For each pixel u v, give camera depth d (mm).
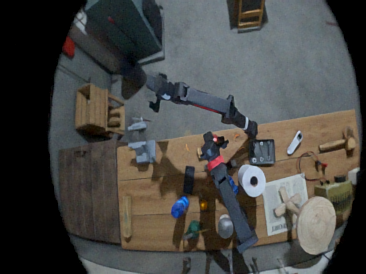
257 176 735
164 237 991
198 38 2096
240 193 955
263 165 953
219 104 629
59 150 1243
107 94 1767
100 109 1649
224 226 865
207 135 685
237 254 861
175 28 2172
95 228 1093
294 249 780
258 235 909
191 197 996
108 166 1133
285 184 917
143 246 1004
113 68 2163
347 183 724
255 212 928
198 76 2029
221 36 2049
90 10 1241
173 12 2214
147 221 1020
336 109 1714
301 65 1844
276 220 900
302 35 1886
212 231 952
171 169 1037
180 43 2128
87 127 1546
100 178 1132
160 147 1067
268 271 668
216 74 1995
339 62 1766
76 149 1203
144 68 2169
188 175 1007
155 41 1878
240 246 506
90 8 1220
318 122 929
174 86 653
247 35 1997
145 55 2092
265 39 1954
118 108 2131
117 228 1065
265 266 709
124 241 1027
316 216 560
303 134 937
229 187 561
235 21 1979
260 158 955
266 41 1949
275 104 1841
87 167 1164
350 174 828
